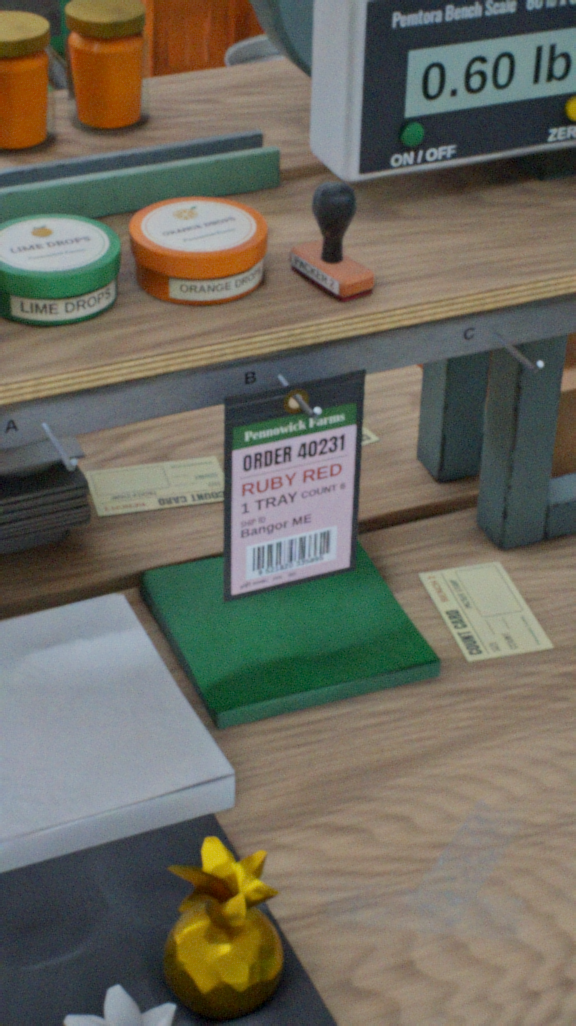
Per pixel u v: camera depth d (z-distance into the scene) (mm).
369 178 1412
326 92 1401
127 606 1571
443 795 1441
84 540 1707
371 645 1560
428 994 1279
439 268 1374
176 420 1880
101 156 1445
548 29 1403
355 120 1380
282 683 1516
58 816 1364
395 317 1327
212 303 1317
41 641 1531
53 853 1370
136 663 1510
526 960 1306
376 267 1373
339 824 1413
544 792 1446
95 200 1422
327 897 1351
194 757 1416
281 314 1311
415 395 1930
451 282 1356
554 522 1712
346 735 1495
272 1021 1222
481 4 1368
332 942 1316
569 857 1389
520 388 1610
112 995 1127
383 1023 1258
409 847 1394
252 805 1427
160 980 1257
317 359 1324
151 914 1328
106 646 1527
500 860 1385
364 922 1332
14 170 1421
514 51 1400
